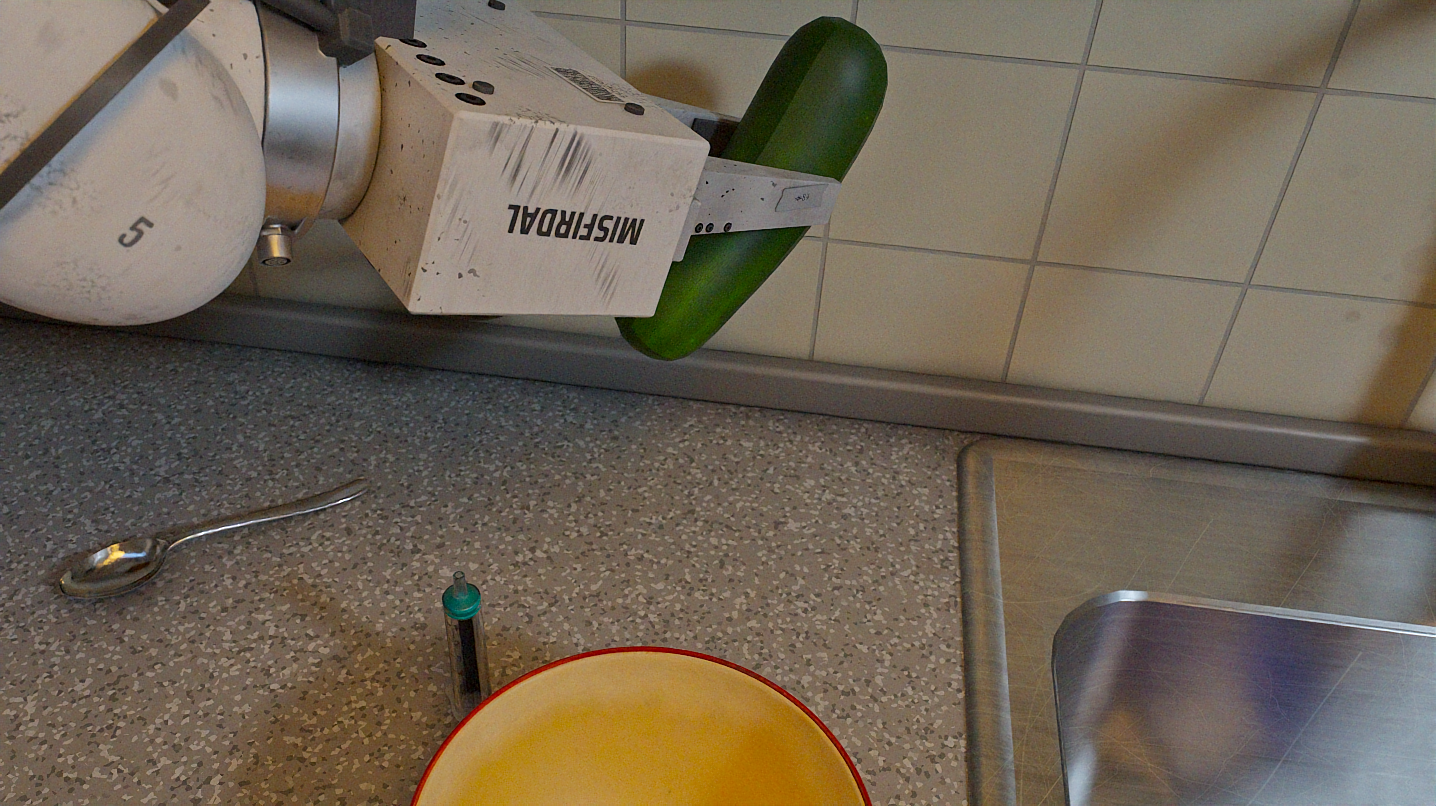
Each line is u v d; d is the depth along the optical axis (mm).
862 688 524
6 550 562
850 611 557
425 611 546
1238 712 605
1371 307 590
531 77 371
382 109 354
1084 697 605
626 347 651
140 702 503
